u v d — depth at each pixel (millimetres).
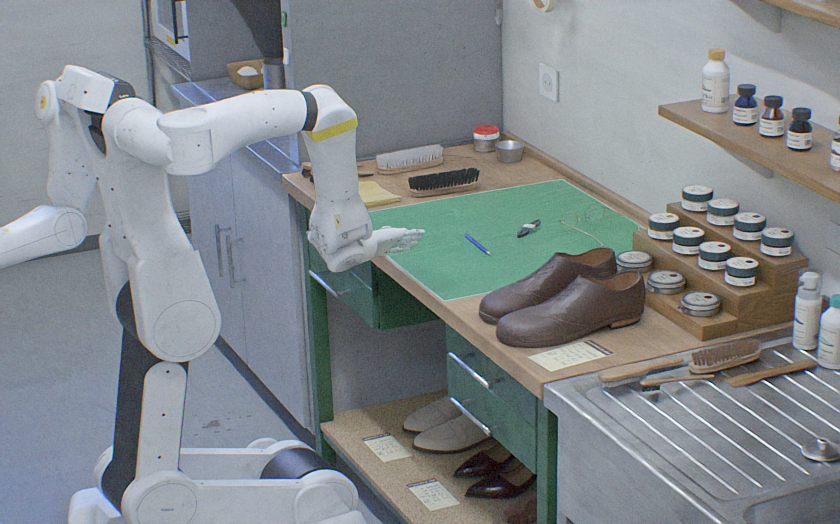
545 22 4105
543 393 3116
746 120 3183
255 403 4878
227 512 3488
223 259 4890
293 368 4503
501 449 4223
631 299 3294
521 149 4223
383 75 4232
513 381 3285
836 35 3090
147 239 3200
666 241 3505
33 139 5766
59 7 5626
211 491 3449
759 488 2732
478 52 4315
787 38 3231
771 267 3261
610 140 3941
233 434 4706
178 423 3392
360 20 4149
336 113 3058
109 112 3068
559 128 4156
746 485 2743
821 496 2732
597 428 2935
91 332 5356
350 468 4514
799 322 3184
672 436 2906
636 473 2838
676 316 3312
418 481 4139
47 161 5817
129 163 3118
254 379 5023
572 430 3039
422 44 4243
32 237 3265
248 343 4837
